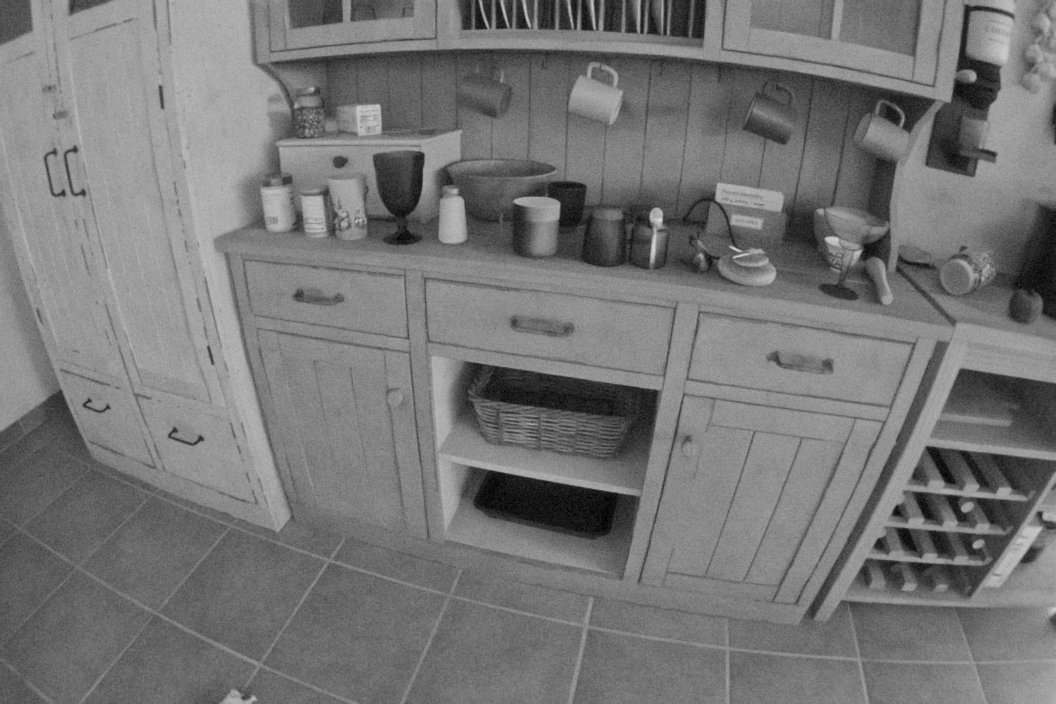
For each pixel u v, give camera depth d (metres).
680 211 1.256
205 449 1.371
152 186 1.021
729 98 1.110
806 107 1.068
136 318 1.223
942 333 0.779
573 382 1.542
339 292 1.080
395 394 1.117
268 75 1.152
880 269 0.914
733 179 1.188
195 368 1.236
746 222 1.114
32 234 1.217
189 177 0.986
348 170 1.139
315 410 1.262
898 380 0.857
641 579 1.238
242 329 1.232
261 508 1.421
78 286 1.245
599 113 1.017
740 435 0.998
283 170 1.178
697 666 1.121
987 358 0.819
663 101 1.151
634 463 1.230
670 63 1.108
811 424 0.944
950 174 1.045
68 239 1.176
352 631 1.194
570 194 1.058
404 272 1.020
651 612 1.269
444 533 1.357
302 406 1.268
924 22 0.721
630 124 1.195
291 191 1.105
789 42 0.814
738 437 1.002
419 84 1.271
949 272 0.898
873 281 0.908
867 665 1.066
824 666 1.083
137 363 1.305
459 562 1.378
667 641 1.190
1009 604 1.040
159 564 1.297
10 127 1.067
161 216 1.050
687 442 0.991
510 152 1.297
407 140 1.074
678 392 0.986
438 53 1.170
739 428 0.987
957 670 0.999
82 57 0.917
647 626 1.231
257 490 1.383
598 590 1.295
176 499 1.533
